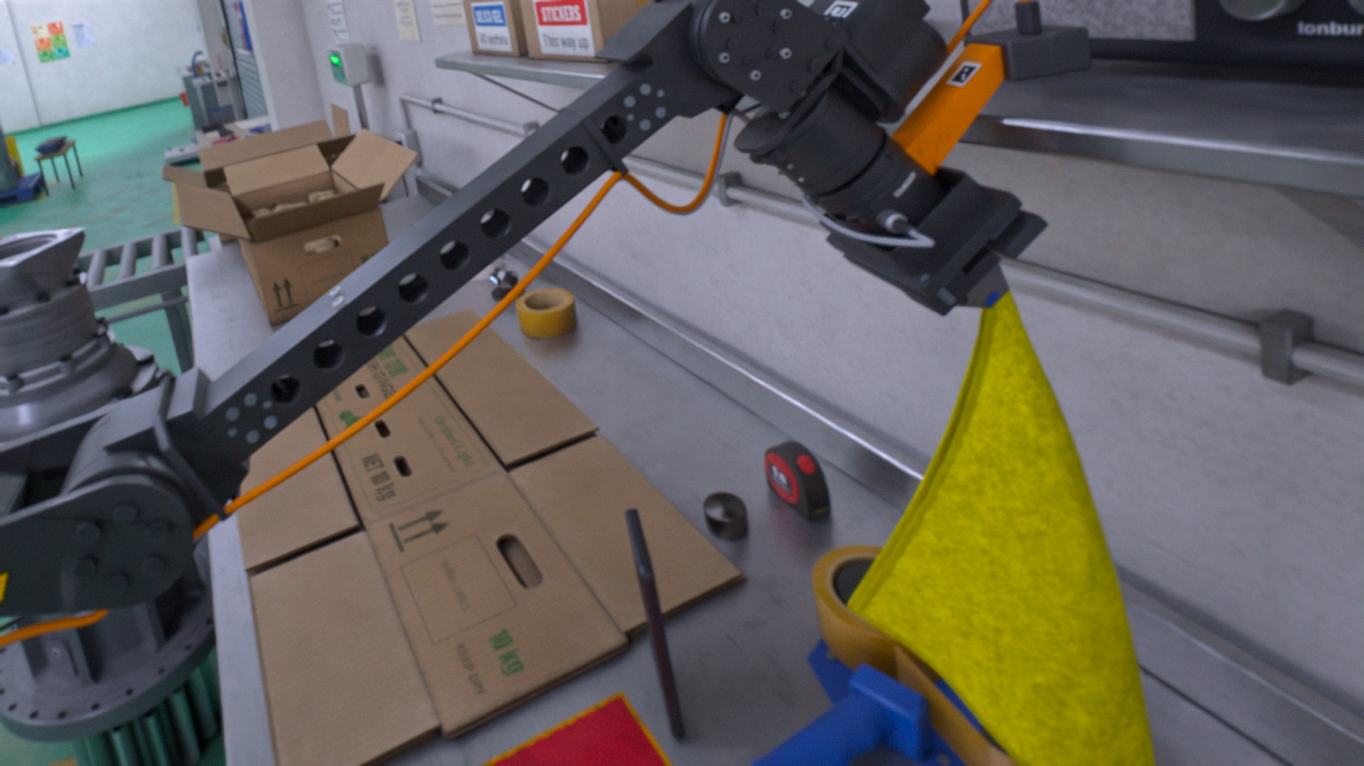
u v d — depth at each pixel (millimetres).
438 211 419
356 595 847
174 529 355
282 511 1006
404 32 2353
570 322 1387
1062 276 649
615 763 640
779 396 997
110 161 9821
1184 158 365
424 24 2164
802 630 728
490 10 1210
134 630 1527
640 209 1302
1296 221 516
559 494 944
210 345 1619
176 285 2384
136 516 351
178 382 410
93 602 351
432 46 2142
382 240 1728
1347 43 365
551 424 1082
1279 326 514
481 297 1602
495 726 692
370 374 1320
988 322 464
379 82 2807
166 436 363
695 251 1179
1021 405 460
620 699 694
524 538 885
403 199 2442
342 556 906
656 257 1289
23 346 1441
